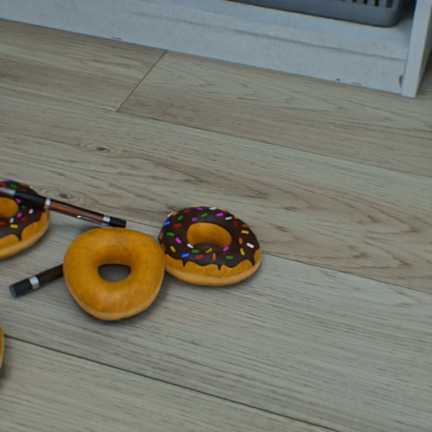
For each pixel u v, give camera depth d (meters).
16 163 1.031
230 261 0.855
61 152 1.050
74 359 0.799
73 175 1.015
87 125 1.097
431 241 0.938
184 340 0.820
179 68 1.212
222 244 0.902
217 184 1.008
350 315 0.850
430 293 0.878
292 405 0.763
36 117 1.108
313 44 1.172
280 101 1.151
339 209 0.977
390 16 1.154
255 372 0.791
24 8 1.292
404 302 0.865
